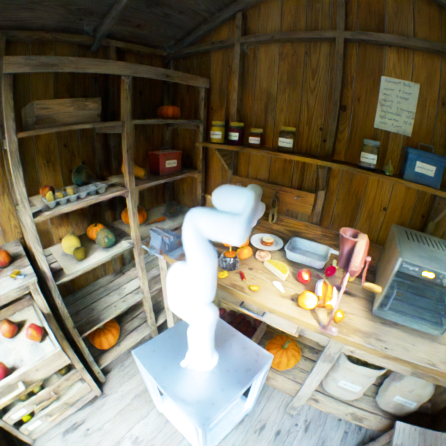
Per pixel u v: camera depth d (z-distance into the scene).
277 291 0.916
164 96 1.457
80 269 0.936
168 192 1.754
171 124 1.508
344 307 0.820
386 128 0.877
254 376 0.728
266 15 0.975
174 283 0.642
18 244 0.860
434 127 0.737
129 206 1.101
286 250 1.115
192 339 0.690
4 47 0.564
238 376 0.727
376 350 0.620
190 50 1.258
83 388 0.963
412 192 0.893
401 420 0.757
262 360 0.794
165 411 0.967
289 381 1.100
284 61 1.037
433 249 0.701
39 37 0.678
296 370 1.167
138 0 0.783
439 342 0.587
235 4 0.984
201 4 0.949
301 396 0.967
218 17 1.070
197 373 0.730
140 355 0.773
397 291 0.684
